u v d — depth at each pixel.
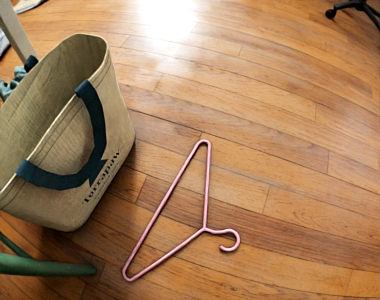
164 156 0.614
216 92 0.704
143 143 0.629
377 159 0.620
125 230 0.531
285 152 0.624
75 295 0.448
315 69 0.772
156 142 0.630
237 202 0.566
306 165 0.609
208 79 0.726
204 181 0.588
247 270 0.496
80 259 0.492
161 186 0.580
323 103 0.703
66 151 0.360
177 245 0.520
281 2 0.990
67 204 0.412
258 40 0.824
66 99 0.499
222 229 0.538
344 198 0.568
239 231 0.536
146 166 0.601
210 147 0.619
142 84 0.715
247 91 0.709
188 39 0.813
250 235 0.532
